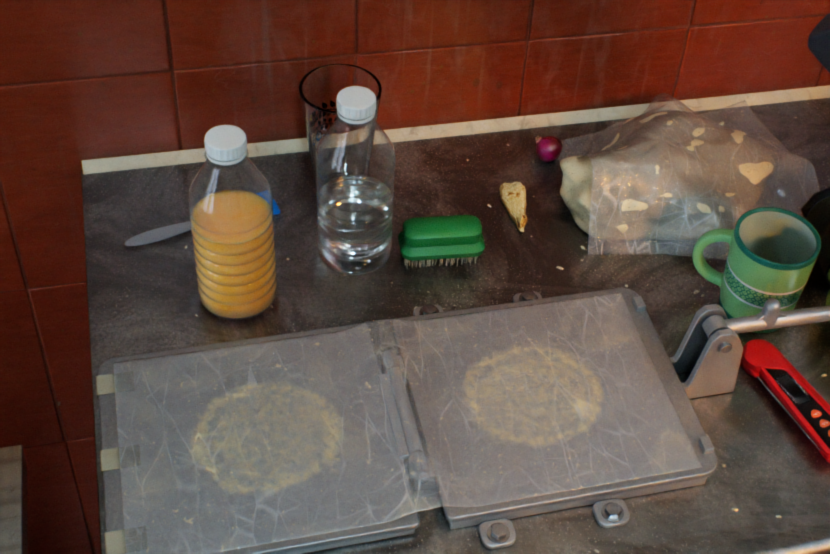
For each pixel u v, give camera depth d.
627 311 1.303
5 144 1.384
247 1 1.336
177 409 1.166
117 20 1.312
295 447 1.145
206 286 1.253
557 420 1.191
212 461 1.127
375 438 1.159
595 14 1.468
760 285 1.270
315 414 1.174
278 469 1.126
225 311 1.266
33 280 1.534
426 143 1.513
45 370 1.650
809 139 1.579
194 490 1.103
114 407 1.162
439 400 1.198
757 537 1.135
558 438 1.175
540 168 1.496
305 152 1.483
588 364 1.246
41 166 1.418
